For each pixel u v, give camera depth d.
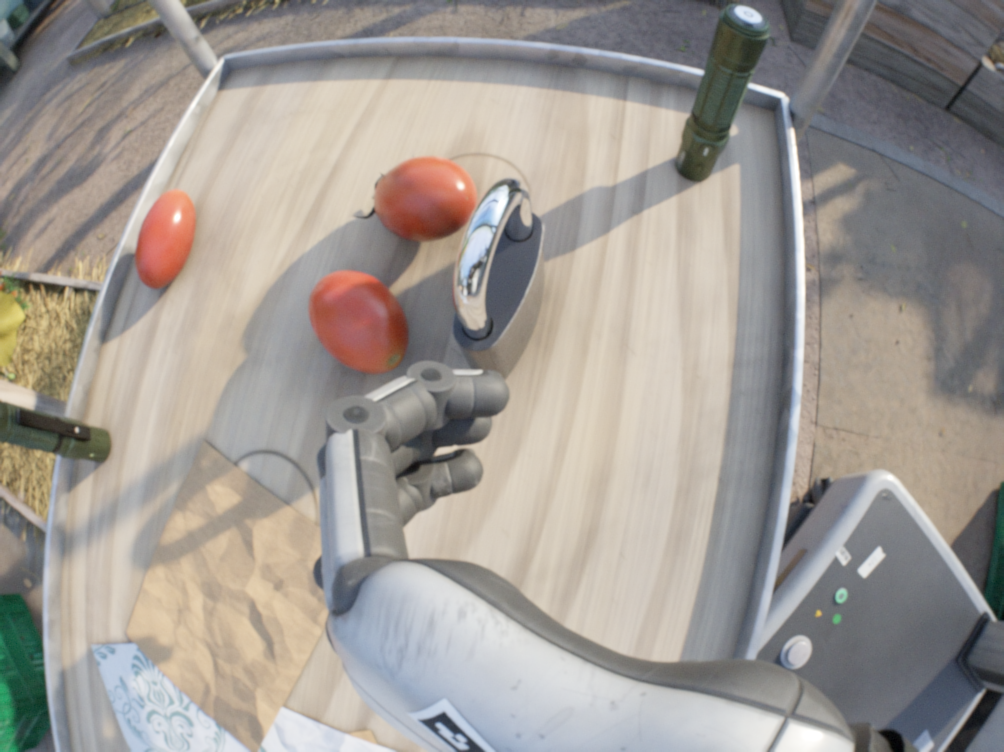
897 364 0.880
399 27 1.180
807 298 0.925
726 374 0.285
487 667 0.075
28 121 1.387
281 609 0.270
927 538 0.559
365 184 0.332
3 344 0.752
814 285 0.930
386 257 0.317
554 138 0.330
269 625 0.268
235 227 0.334
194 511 0.287
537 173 0.324
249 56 0.365
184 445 0.299
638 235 0.309
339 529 0.098
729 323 0.292
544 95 0.340
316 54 0.364
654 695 0.071
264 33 1.242
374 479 0.109
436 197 0.262
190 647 0.265
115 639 0.270
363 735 0.249
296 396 0.301
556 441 0.284
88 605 0.277
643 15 1.137
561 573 0.268
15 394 0.462
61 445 0.250
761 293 0.295
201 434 0.300
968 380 0.854
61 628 0.273
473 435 0.163
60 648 0.267
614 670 0.077
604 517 0.273
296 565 0.276
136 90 1.266
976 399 0.842
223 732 0.249
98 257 1.058
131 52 1.353
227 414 0.302
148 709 0.255
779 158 0.317
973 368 0.858
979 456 0.812
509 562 0.271
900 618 0.537
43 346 0.982
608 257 0.307
